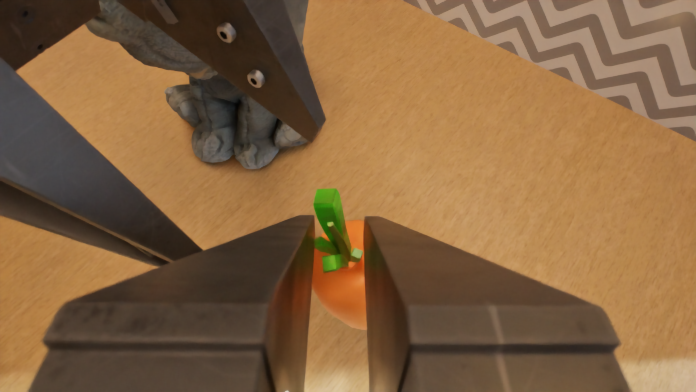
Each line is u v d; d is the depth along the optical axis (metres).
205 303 0.051
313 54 0.593
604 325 0.051
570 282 0.425
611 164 0.496
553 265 0.434
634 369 0.383
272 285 0.059
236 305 0.051
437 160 0.501
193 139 0.480
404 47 0.599
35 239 0.453
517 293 0.057
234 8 0.123
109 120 0.535
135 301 0.051
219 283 0.059
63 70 0.581
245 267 0.069
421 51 0.594
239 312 0.050
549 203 0.471
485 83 0.563
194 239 0.452
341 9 0.642
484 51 0.594
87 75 0.576
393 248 0.087
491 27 0.584
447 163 0.499
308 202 0.473
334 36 0.611
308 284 0.117
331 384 0.379
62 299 0.419
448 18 0.620
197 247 0.115
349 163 0.499
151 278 0.061
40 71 0.580
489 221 0.460
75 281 0.429
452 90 0.557
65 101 0.552
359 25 0.623
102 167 0.095
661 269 0.431
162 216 0.107
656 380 0.378
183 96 0.473
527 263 0.435
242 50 0.136
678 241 0.446
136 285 0.058
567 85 0.560
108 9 0.253
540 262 0.436
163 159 0.504
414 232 0.108
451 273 0.067
